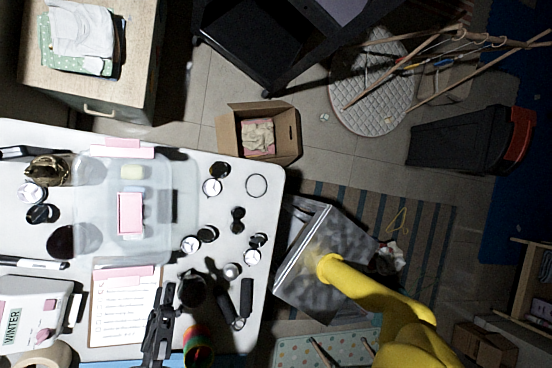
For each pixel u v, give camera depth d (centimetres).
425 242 174.9
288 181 139.7
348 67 140.2
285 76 96.4
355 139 149.5
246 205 53.9
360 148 151.3
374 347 172.7
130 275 36.6
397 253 140.2
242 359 57.1
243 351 57.7
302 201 91.5
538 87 189.7
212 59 121.1
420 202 169.5
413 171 165.2
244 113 110.7
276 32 108.5
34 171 30.6
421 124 153.5
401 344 31.3
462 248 187.2
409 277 174.3
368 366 173.1
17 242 42.8
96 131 110.6
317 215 78.0
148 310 50.0
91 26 59.7
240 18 103.5
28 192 41.6
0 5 58.4
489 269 199.0
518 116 112.5
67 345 46.6
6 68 63.1
